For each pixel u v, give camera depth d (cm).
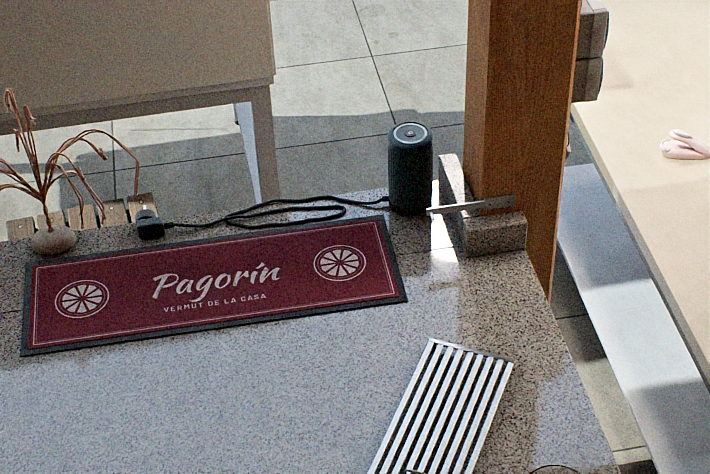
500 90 186.3
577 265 303.0
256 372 185.7
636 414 266.6
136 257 205.5
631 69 274.2
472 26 190.0
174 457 173.8
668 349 280.8
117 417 179.7
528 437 174.7
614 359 279.0
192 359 188.1
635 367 276.9
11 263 205.9
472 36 190.9
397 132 205.2
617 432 292.0
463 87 402.8
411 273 201.3
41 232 206.3
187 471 171.9
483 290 197.8
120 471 172.2
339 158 375.8
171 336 191.9
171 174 372.2
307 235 208.6
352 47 423.0
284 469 171.7
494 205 201.1
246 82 268.0
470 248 202.3
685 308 216.9
